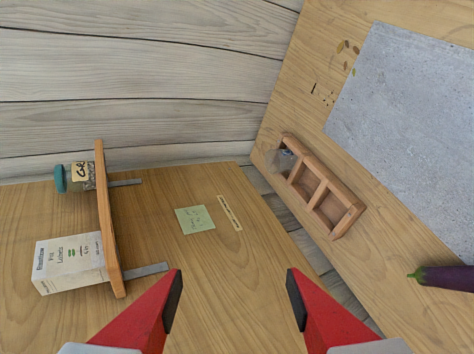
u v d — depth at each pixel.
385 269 0.411
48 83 0.408
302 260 0.527
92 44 0.403
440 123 0.302
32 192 0.456
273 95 0.634
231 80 0.614
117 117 0.536
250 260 0.493
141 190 0.559
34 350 0.266
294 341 0.380
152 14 0.417
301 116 0.558
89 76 0.441
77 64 0.413
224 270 0.459
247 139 0.796
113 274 0.304
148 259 0.431
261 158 0.723
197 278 0.431
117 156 0.609
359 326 0.071
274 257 0.514
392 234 0.395
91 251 0.333
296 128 0.579
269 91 0.697
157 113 0.582
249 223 0.573
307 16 0.483
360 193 0.448
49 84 0.410
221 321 0.380
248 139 0.798
